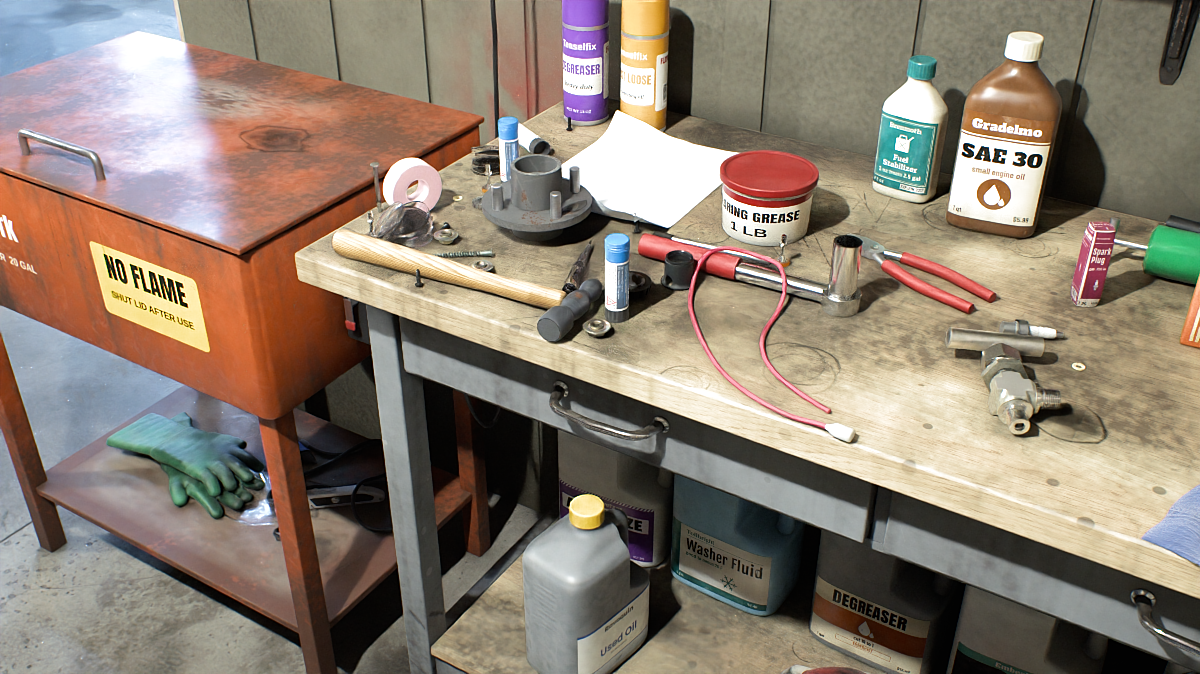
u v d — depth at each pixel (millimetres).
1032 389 1098
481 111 1968
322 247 1404
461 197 1513
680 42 1708
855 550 1622
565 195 1430
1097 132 1454
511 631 1769
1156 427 1103
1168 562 966
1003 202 1398
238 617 2130
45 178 1634
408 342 1443
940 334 1239
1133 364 1191
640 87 1642
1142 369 1184
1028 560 1106
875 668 1708
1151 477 1041
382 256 1346
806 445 1112
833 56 1593
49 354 2857
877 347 1219
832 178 1564
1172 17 1347
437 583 1712
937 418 1115
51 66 2013
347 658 2048
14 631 2102
